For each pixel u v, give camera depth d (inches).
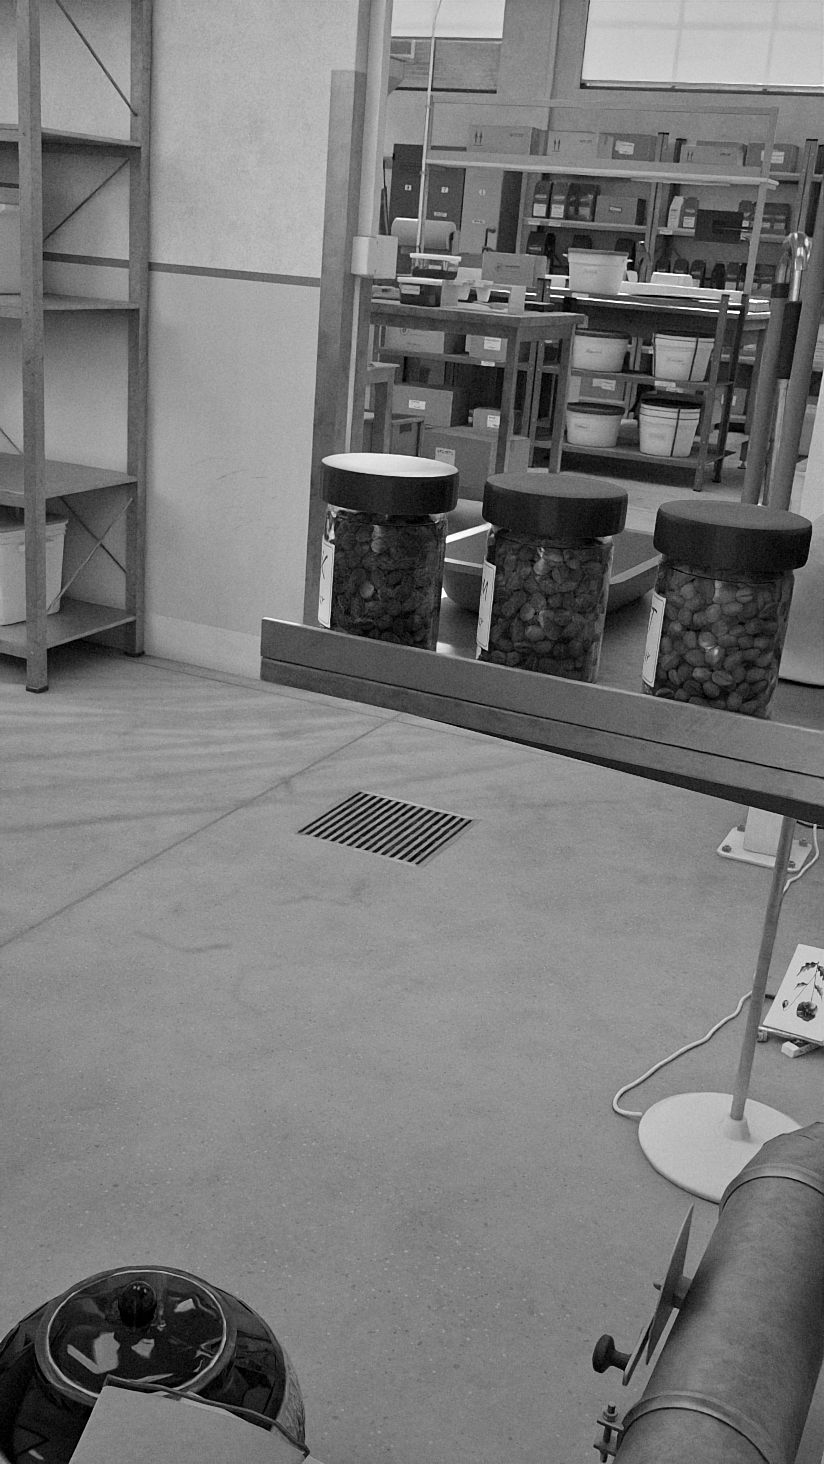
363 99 130.40
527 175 417.80
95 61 139.34
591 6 400.19
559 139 309.10
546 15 403.24
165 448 148.03
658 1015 90.26
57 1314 46.63
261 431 142.51
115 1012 85.71
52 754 125.51
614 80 402.67
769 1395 42.17
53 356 151.02
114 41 137.86
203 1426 33.68
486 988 91.87
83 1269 64.69
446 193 411.24
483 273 306.23
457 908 102.57
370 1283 65.23
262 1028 85.24
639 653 27.57
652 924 102.51
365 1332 62.30
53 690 142.24
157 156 139.22
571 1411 58.95
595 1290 65.92
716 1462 39.25
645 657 23.63
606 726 22.88
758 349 325.88
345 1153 74.28
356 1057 83.02
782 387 111.96
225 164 136.28
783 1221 49.26
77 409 151.53
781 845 70.77
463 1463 56.03
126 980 89.39
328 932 97.56
